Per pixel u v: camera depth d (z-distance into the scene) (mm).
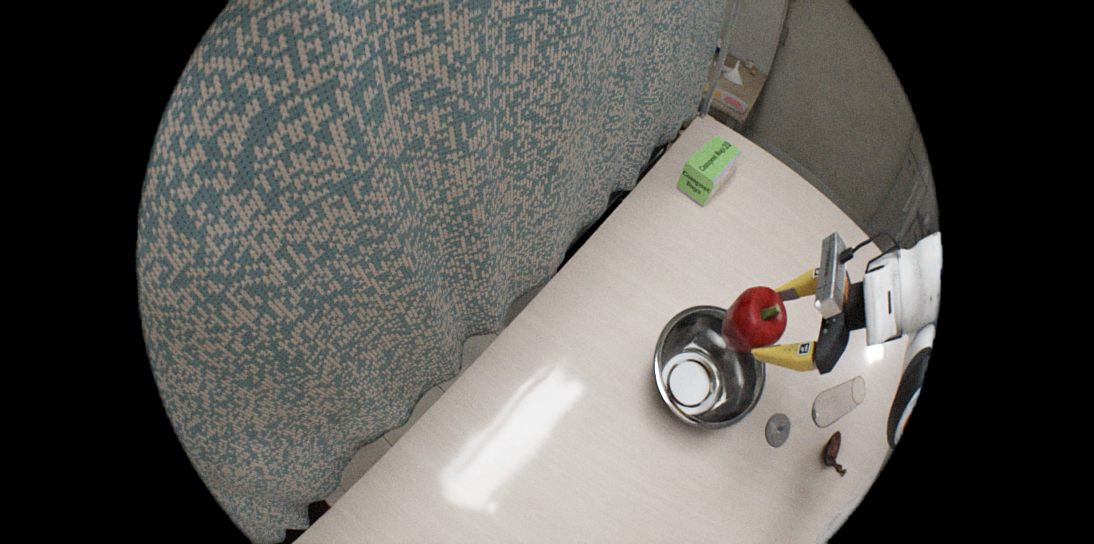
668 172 848
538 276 628
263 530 260
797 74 1828
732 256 716
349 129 186
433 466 473
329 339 281
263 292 192
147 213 72
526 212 469
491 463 483
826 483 408
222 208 138
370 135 205
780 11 1337
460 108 262
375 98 197
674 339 553
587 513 441
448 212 348
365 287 291
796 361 292
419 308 364
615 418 530
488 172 343
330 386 304
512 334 605
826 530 297
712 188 734
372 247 264
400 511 421
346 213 226
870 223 1881
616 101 503
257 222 170
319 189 198
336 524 382
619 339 607
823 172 2160
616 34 389
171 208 95
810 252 739
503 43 261
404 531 401
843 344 257
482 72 255
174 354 125
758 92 1553
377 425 447
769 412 524
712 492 449
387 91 208
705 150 780
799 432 493
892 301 188
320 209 209
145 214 69
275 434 271
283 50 118
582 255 699
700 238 738
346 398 339
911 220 1141
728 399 511
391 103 218
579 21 296
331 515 391
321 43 133
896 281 187
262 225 175
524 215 471
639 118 638
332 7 123
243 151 137
